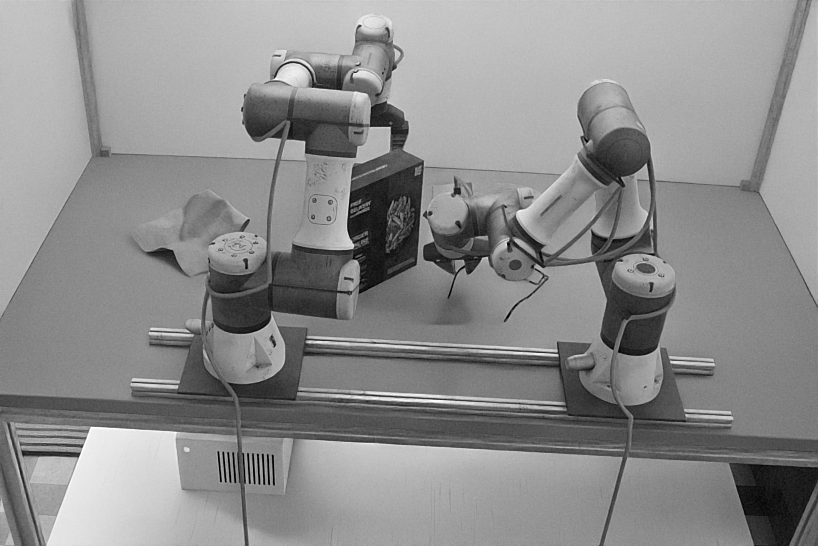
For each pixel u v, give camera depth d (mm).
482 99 2066
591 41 1972
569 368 1542
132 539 2009
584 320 1752
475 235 1548
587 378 1556
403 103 2081
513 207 1499
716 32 1942
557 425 1542
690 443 1550
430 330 1717
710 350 1697
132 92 2095
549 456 2225
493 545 2023
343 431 1597
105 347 1659
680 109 2051
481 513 2089
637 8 1923
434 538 2033
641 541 2039
